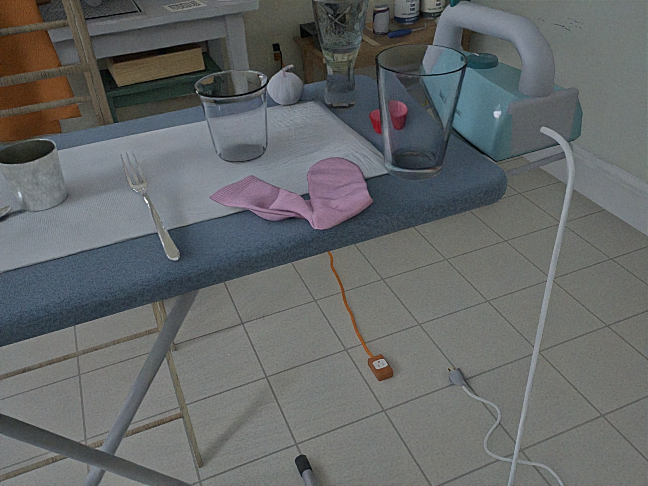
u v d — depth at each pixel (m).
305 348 1.676
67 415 1.534
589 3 2.001
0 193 0.664
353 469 1.358
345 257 2.011
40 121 1.259
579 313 1.727
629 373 1.538
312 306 1.819
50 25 1.127
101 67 2.341
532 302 1.776
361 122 0.770
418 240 2.066
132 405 0.872
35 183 0.609
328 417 1.479
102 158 0.720
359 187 0.604
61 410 1.549
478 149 0.716
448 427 1.435
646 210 1.985
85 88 2.358
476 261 1.951
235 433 1.457
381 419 1.465
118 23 1.782
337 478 1.342
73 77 2.321
